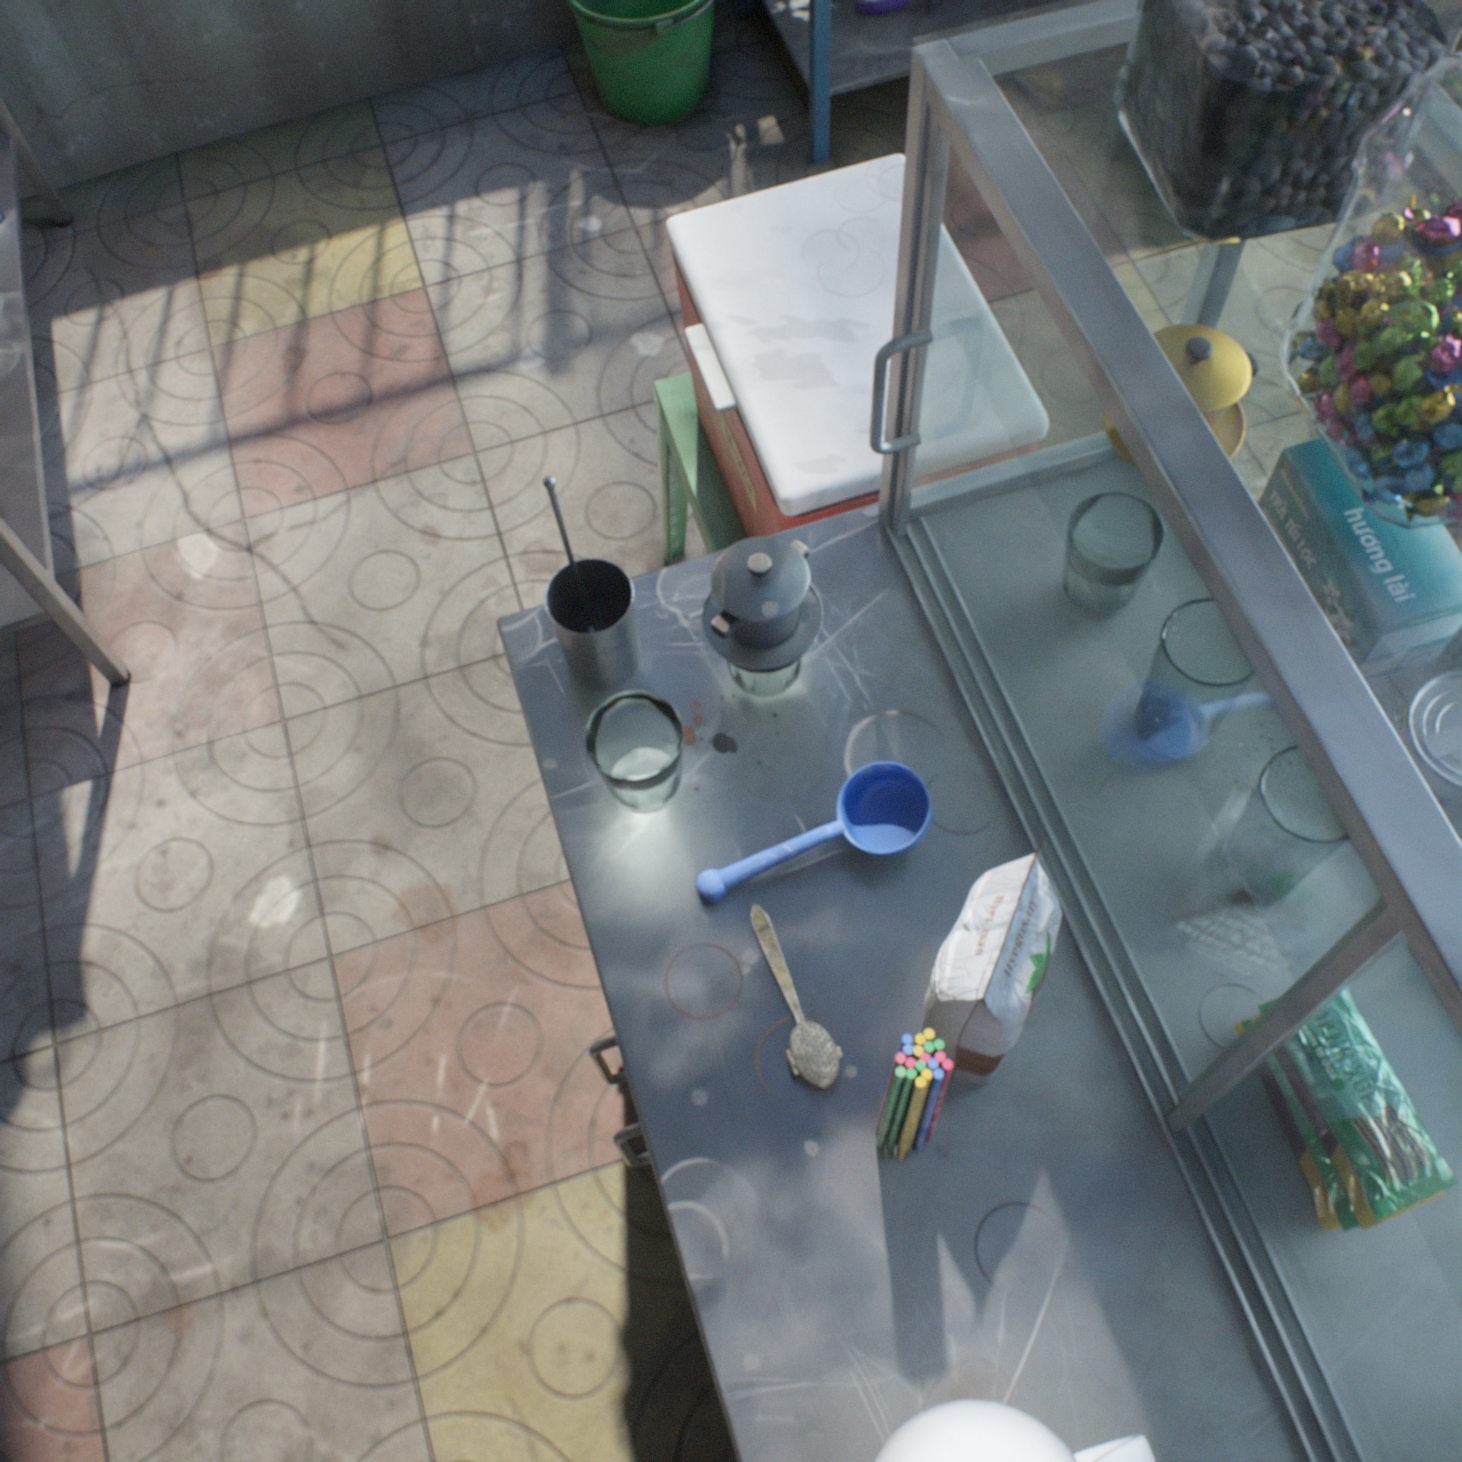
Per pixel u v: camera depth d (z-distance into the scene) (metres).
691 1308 1.741
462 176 2.653
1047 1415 0.911
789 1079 1.018
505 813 2.057
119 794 2.111
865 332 1.475
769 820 1.110
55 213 2.636
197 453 2.394
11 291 2.293
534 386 2.413
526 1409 1.701
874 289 1.500
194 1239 1.814
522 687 1.178
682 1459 1.667
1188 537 0.671
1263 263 2.436
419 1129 1.860
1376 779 0.599
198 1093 1.900
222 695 2.177
